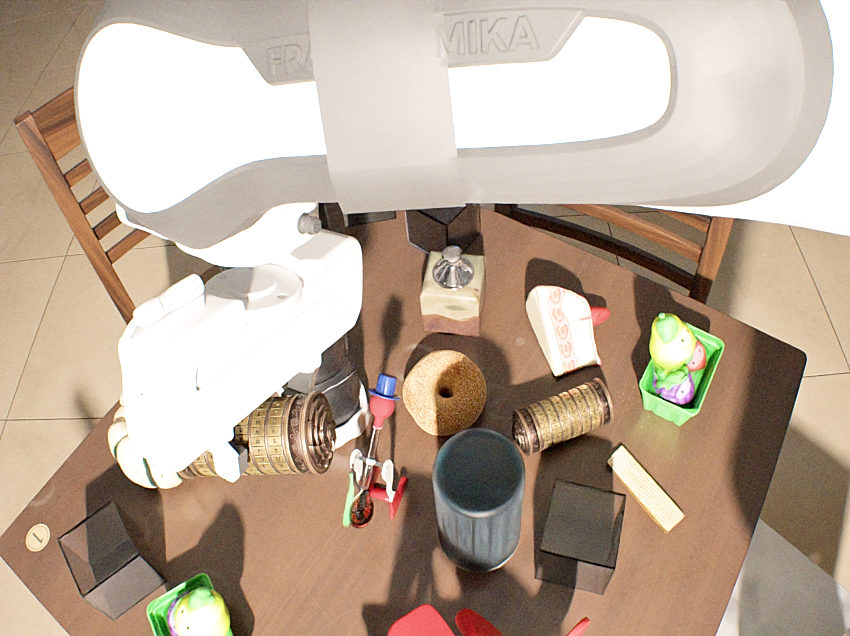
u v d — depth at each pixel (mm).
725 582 674
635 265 1928
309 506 775
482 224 1015
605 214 1148
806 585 722
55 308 2033
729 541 700
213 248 361
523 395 837
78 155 2505
